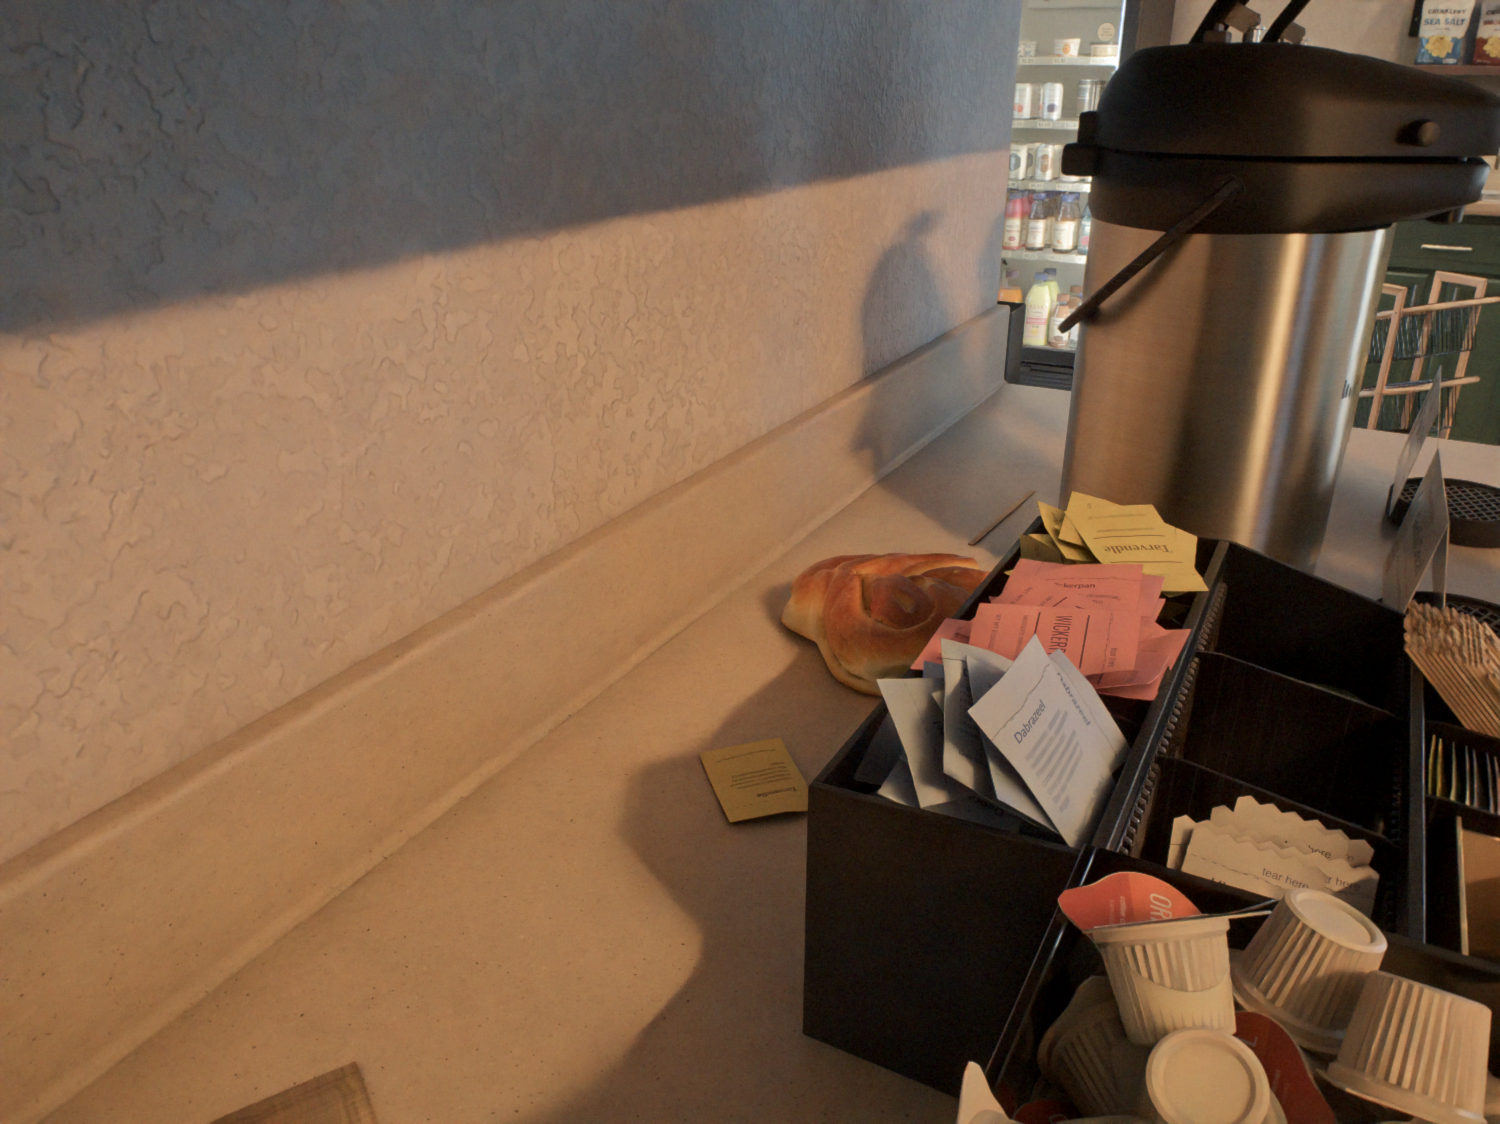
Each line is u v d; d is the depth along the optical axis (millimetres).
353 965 453
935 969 376
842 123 832
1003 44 1118
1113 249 665
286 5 408
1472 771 478
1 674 364
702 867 509
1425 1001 244
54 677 380
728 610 751
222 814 435
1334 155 585
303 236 435
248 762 441
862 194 889
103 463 381
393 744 513
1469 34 3591
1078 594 470
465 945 464
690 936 468
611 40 577
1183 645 454
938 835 355
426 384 509
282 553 456
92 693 394
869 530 880
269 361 432
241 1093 395
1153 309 649
